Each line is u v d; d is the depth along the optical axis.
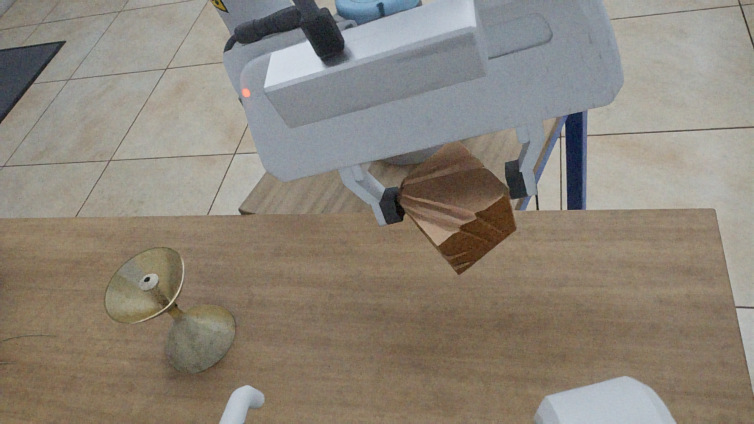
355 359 0.409
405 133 0.317
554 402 0.132
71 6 3.214
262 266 0.485
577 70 0.284
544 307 0.396
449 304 0.417
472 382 0.377
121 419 0.428
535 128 0.310
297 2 0.217
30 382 0.473
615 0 2.005
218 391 0.422
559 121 0.723
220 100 2.256
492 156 0.697
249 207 0.752
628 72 1.773
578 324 0.382
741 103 1.588
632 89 1.725
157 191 2.010
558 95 0.291
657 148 1.567
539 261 0.419
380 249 0.464
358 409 0.386
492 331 0.395
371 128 0.319
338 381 0.402
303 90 0.241
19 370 0.484
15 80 2.813
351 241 0.476
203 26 2.667
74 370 0.469
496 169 0.682
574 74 0.285
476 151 0.709
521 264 0.421
